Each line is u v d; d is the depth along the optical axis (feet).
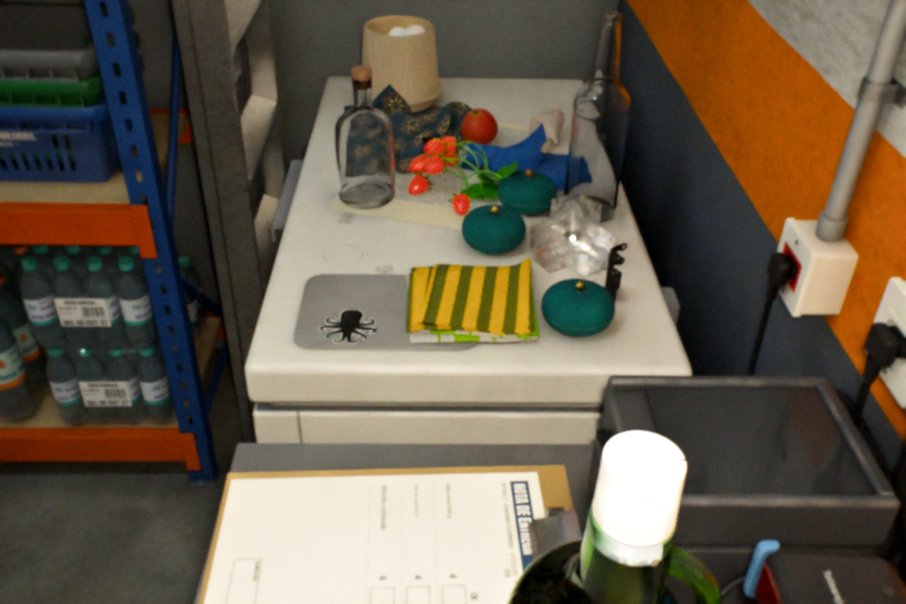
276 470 2.806
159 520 6.392
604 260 4.148
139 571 6.025
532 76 6.617
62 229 5.431
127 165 5.180
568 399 3.608
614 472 1.368
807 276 2.770
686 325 4.555
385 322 3.729
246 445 2.897
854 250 2.763
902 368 2.207
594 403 3.630
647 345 3.658
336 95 5.861
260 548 2.536
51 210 5.359
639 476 1.362
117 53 4.797
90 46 5.184
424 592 2.422
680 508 2.138
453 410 3.657
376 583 2.444
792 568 1.806
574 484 2.781
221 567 2.479
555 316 3.635
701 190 4.323
